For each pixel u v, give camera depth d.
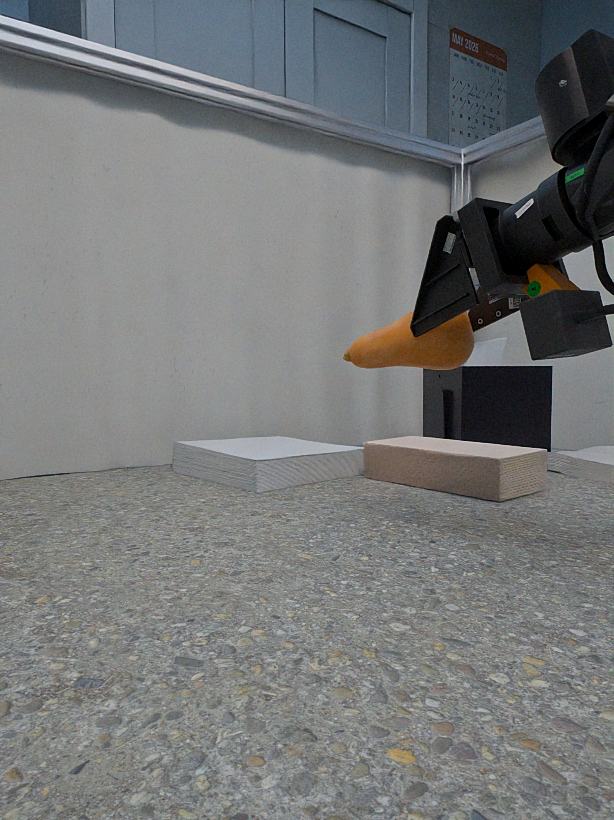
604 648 0.293
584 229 0.424
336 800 0.190
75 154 0.799
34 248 0.785
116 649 0.295
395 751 0.215
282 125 0.977
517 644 0.298
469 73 1.920
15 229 0.771
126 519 0.557
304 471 0.724
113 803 0.190
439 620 0.327
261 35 1.500
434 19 1.825
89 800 0.191
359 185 1.072
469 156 1.133
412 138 1.075
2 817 0.184
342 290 1.063
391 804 0.188
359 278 1.086
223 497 0.652
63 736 0.225
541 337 0.436
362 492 0.674
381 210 1.099
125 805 0.189
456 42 1.880
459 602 0.352
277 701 0.248
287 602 0.354
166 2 1.370
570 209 0.420
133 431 0.867
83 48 0.765
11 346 0.773
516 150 1.097
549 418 0.868
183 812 0.185
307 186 1.008
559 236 0.437
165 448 0.889
